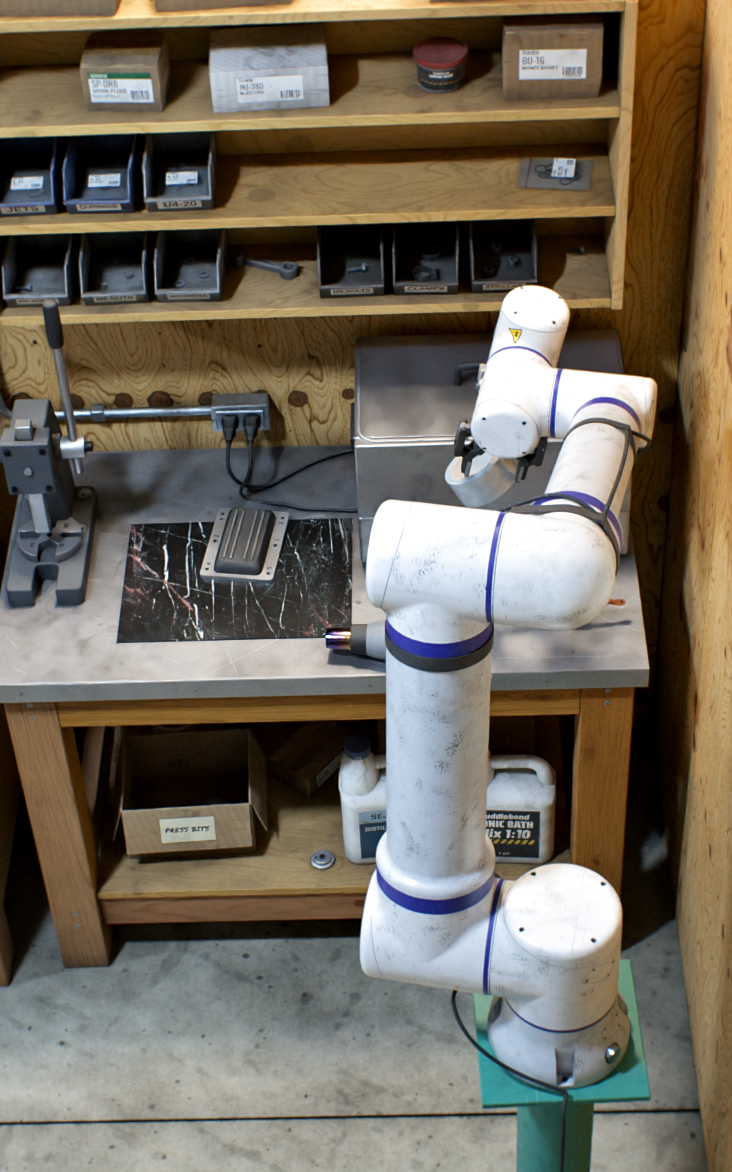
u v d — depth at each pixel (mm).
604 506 2627
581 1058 2944
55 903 4012
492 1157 3817
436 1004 4058
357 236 3645
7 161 3543
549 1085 2949
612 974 2877
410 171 3491
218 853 4063
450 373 3668
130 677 3576
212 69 3265
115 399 3925
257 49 3303
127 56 3276
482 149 3529
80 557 3735
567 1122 3108
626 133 3296
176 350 3847
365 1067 3963
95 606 3702
